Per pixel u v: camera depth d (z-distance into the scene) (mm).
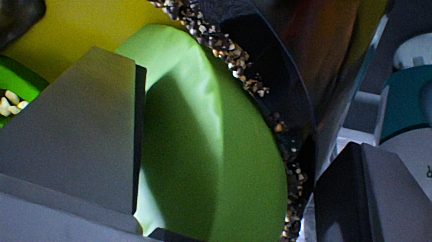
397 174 155
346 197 152
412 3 449
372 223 147
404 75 458
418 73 452
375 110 546
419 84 450
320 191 160
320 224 157
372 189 150
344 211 151
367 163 154
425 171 431
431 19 458
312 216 2885
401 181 154
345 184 154
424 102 444
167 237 95
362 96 547
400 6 453
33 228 90
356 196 149
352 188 151
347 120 544
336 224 152
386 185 152
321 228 156
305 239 2863
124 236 94
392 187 152
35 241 90
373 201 149
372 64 510
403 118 448
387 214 147
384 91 471
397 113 452
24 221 90
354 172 153
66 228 92
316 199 161
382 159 156
